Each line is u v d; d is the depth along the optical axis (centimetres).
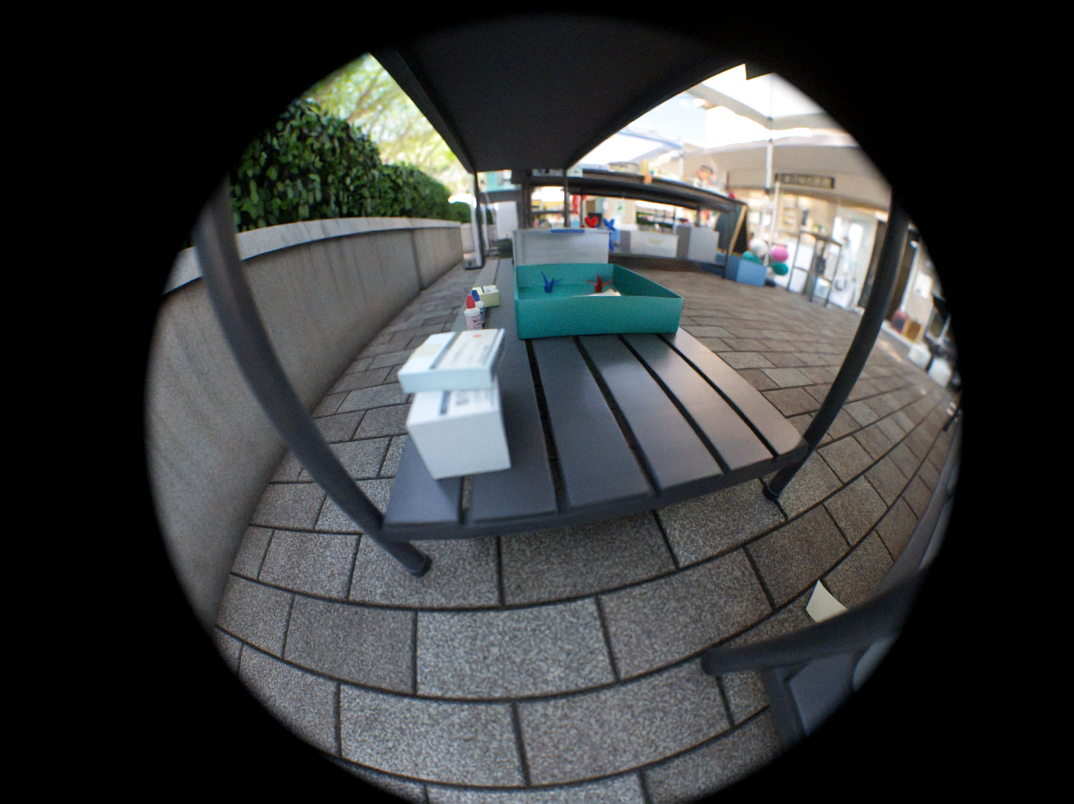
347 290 64.9
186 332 14.4
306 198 40.0
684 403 29.5
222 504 20.9
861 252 236.3
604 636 21.0
